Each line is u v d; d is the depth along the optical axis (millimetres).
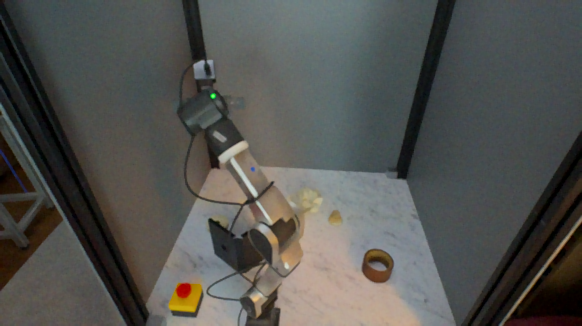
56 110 544
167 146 970
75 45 579
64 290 1702
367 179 1357
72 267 1820
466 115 852
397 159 1347
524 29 634
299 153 1369
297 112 1257
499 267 608
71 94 576
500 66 709
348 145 1326
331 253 1038
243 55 1143
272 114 1271
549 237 520
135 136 791
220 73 1189
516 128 642
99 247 619
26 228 2065
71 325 1550
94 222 596
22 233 1893
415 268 994
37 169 513
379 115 1236
